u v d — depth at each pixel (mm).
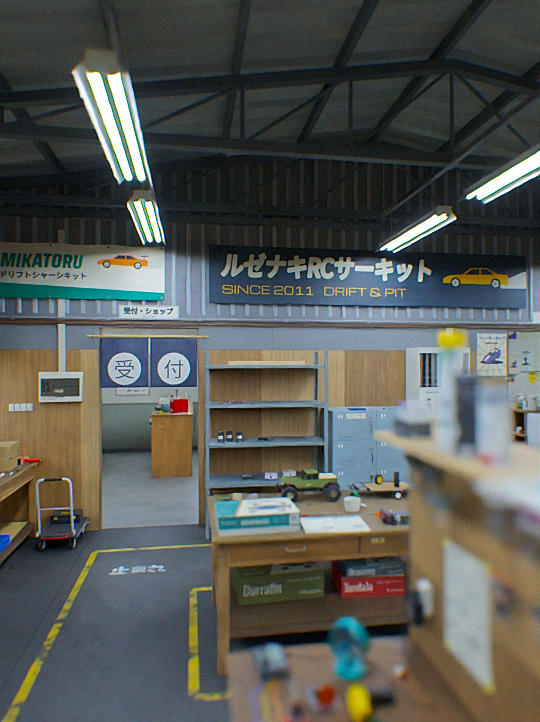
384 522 2931
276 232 5303
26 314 4918
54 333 4959
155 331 9507
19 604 3486
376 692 1351
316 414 5378
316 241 5367
